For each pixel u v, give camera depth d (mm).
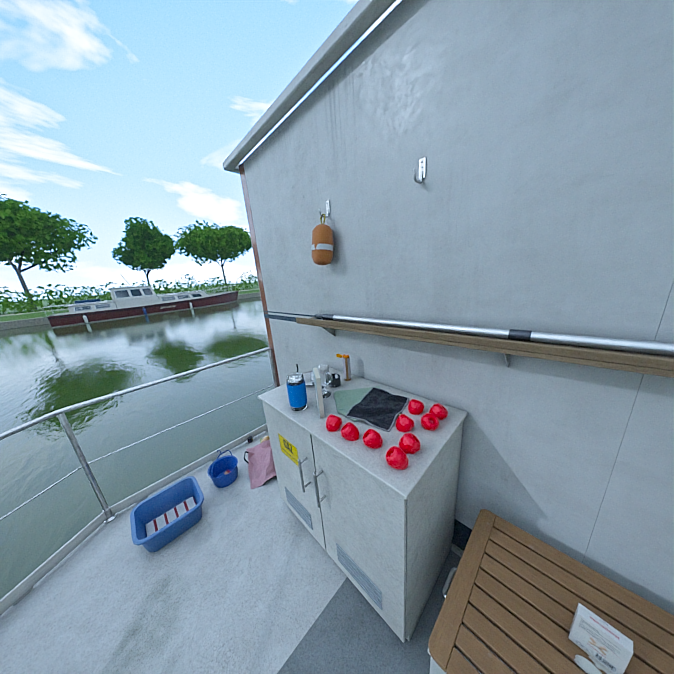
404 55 726
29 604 992
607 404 600
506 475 827
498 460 834
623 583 669
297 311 1516
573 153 536
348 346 1250
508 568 661
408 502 607
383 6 695
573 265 581
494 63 590
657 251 489
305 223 1247
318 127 1029
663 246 482
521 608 579
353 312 1160
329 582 978
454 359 856
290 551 1102
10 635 904
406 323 895
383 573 746
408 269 895
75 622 924
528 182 601
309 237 1253
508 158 616
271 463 1563
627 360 460
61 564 1132
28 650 861
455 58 642
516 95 577
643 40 442
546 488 748
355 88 865
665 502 571
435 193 762
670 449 544
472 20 599
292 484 1130
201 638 853
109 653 836
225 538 1184
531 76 552
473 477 921
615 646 461
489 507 904
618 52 463
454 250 764
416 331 775
